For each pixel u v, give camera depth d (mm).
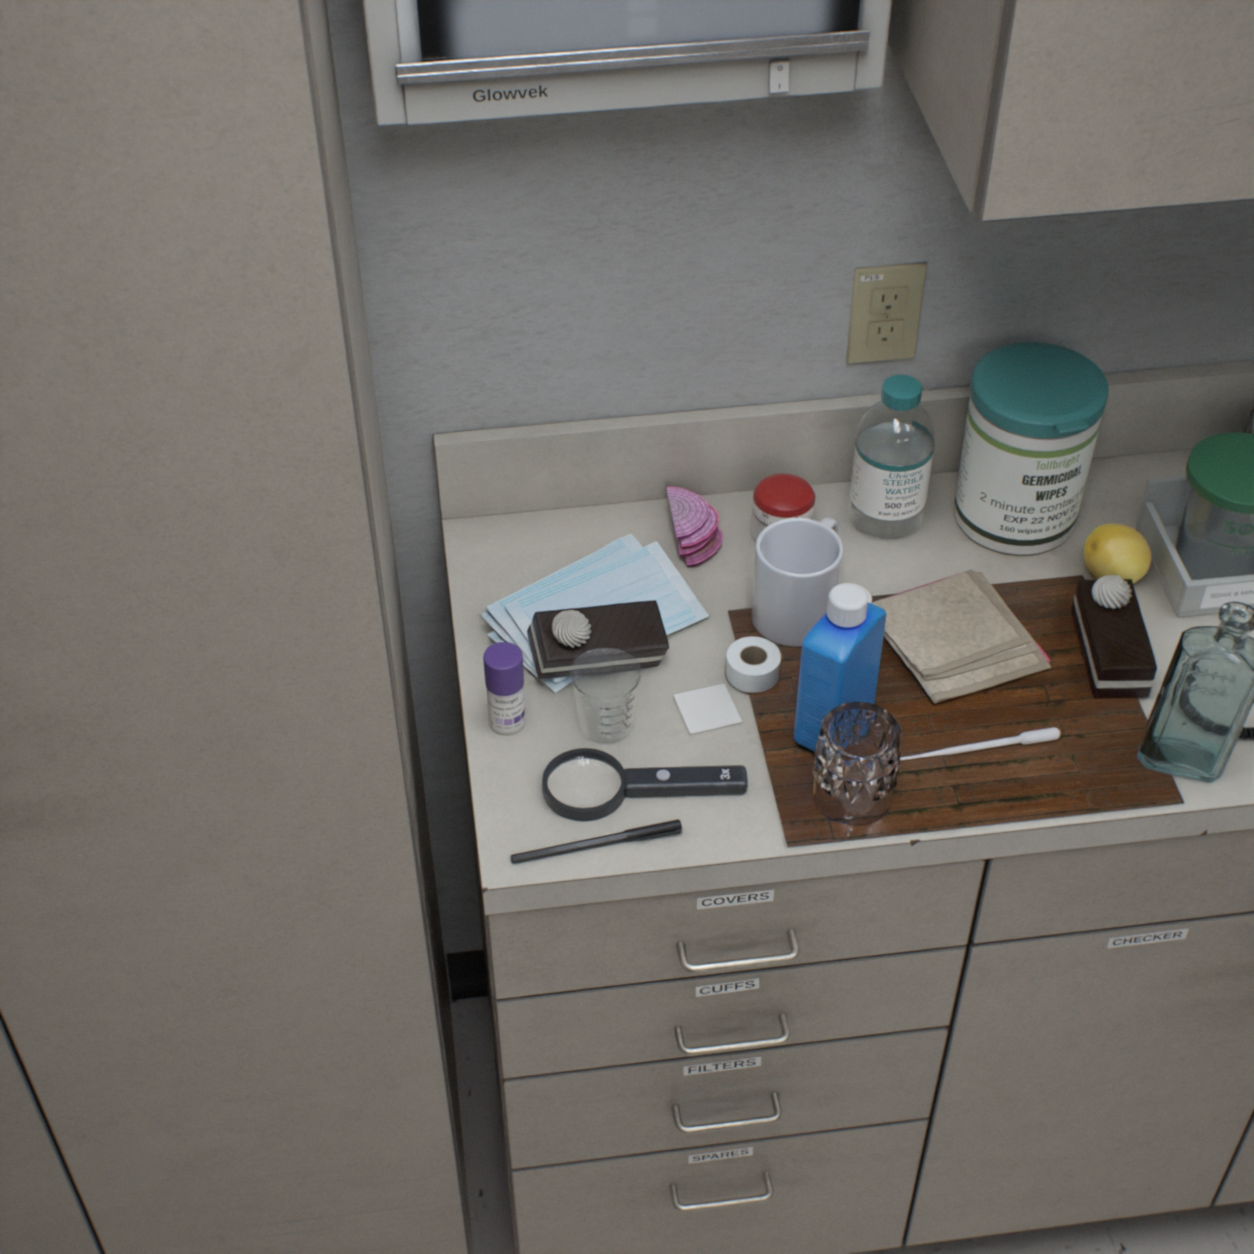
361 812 1621
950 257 1839
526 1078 1873
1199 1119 2119
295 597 1431
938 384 1952
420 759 2262
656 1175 2046
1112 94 1381
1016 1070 1987
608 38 1518
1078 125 1396
